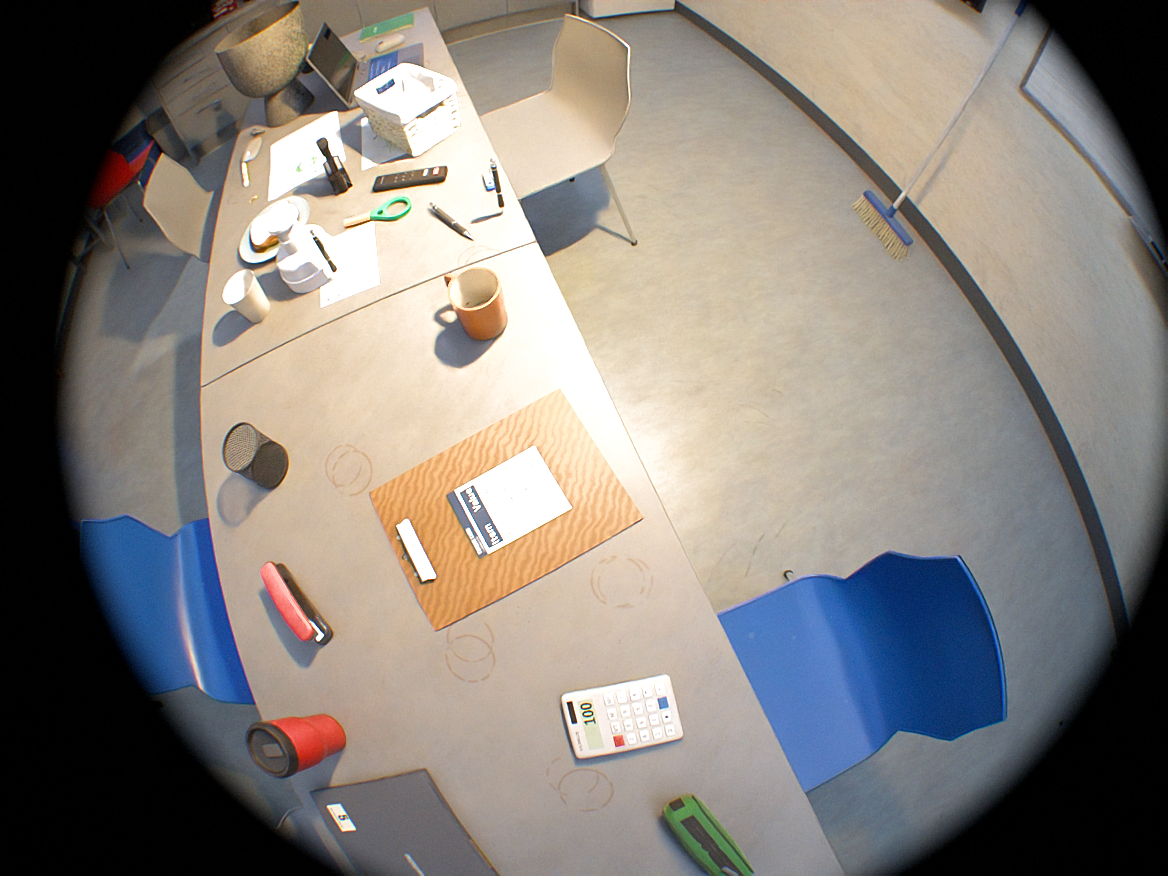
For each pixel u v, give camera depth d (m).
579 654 0.615
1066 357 1.359
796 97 2.287
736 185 1.995
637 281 1.759
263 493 0.682
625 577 0.663
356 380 0.774
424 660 0.597
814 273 1.810
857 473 1.484
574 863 0.465
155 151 2.067
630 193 1.947
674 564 0.672
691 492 1.454
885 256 1.875
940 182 1.691
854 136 2.050
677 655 0.617
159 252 1.865
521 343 0.809
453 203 0.942
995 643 0.540
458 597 0.638
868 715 0.779
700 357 1.640
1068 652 1.150
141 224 1.990
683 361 1.632
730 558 1.373
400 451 0.726
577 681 0.598
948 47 1.270
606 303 1.716
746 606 0.881
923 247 1.919
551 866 0.460
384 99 0.994
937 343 1.705
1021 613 1.250
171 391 1.521
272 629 0.588
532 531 0.683
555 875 0.452
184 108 1.789
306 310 0.831
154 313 1.690
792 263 1.824
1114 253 0.992
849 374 1.632
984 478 1.475
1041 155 1.141
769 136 2.170
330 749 0.475
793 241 1.874
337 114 1.115
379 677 0.579
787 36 2.074
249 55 0.820
